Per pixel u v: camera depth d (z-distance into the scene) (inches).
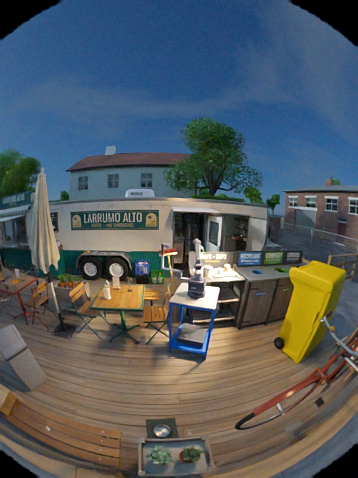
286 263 118.02
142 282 171.14
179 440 22.10
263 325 101.73
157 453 14.90
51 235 76.94
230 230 254.12
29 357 42.04
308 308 62.64
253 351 79.14
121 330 98.36
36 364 44.42
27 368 38.95
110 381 58.76
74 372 58.32
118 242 171.80
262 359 71.68
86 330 92.67
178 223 245.07
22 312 91.26
